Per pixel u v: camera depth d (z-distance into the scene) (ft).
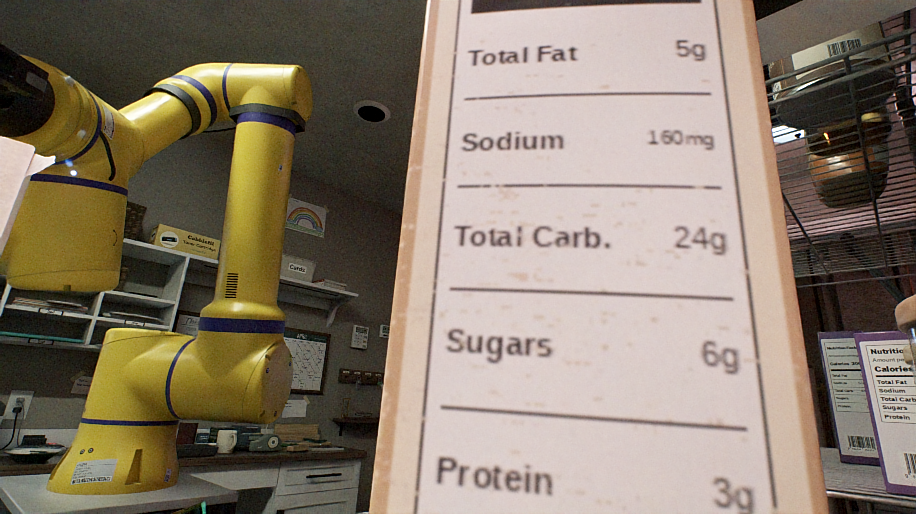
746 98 0.270
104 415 2.701
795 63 1.728
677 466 0.215
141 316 6.753
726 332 0.231
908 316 0.569
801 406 0.219
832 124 1.884
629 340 0.234
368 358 10.513
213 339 2.791
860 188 2.379
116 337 2.848
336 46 6.348
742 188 0.254
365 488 9.894
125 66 6.978
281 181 3.126
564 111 0.279
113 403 2.724
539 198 0.264
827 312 12.658
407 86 7.078
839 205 2.564
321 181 10.378
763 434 0.217
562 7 0.303
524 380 0.235
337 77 6.964
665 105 0.272
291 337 9.223
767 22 1.261
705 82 0.275
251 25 6.065
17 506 2.234
